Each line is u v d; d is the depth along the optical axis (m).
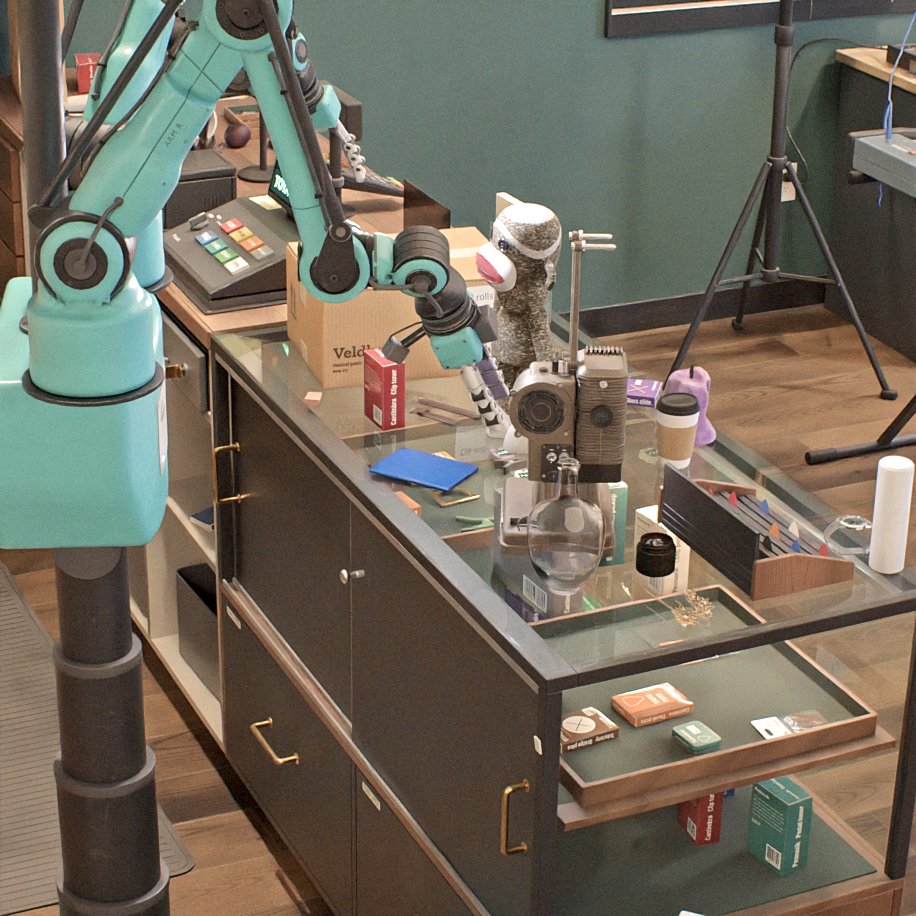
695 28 6.283
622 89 6.284
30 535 2.807
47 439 2.715
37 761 4.394
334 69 5.906
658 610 3.506
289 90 2.500
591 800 3.014
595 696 3.271
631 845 3.334
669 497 3.200
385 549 3.313
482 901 3.181
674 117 6.389
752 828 3.298
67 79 5.498
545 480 3.136
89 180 2.585
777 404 6.108
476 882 3.190
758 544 2.999
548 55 6.149
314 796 3.797
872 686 4.710
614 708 3.238
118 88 2.634
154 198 2.585
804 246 6.747
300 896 4.004
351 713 3.631
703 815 3.311
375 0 5.878
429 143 6.103
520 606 3.833
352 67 5.924
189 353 4.015
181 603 4.512
